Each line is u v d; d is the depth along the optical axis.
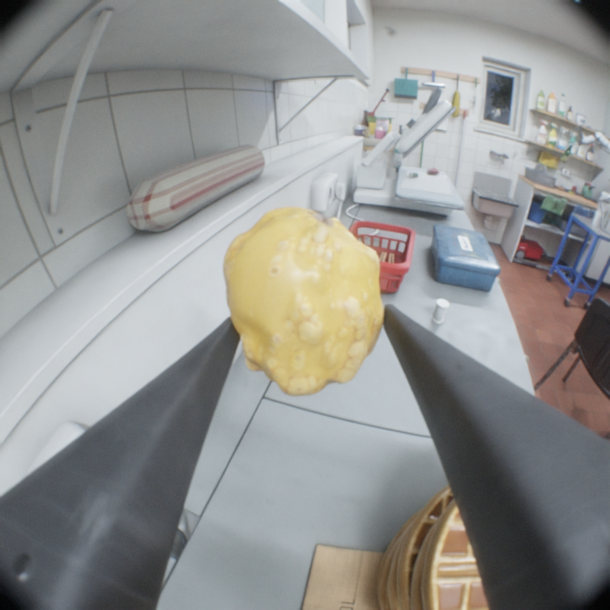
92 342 0.200
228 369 0.098
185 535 0.293
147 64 0.231
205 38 0.193
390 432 0.351
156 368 0.285
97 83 0.203
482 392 0.050
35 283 0.211
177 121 0.348
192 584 0.198
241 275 0.084
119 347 0.231
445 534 0.133
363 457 0.326
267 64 0.368
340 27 0.948
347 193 1.151
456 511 0.144
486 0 1.023
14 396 0.125
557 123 1.737
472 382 0.054
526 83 1.705
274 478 0.310
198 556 0.227
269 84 0.558
